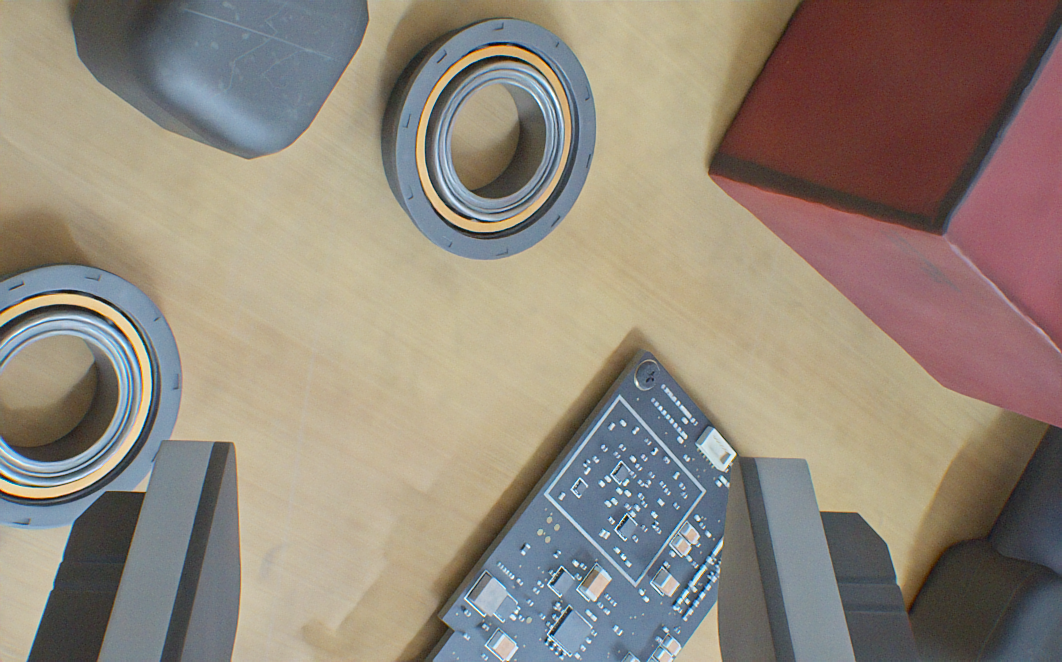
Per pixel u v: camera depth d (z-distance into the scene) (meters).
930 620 0.353
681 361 0.312
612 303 0.300
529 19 0.278
